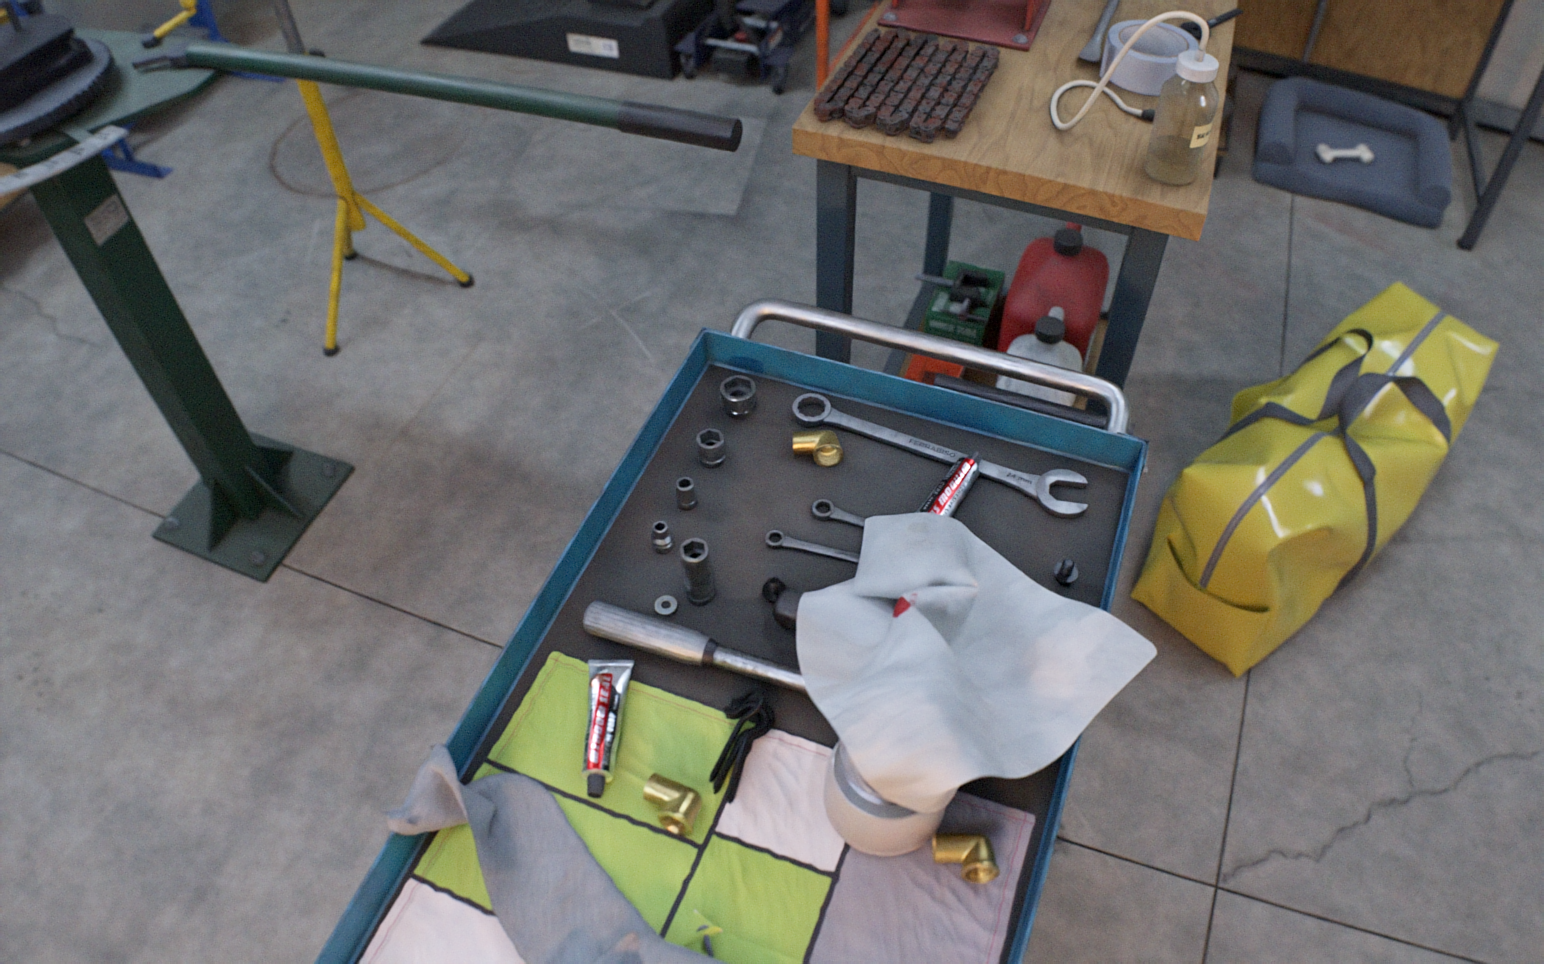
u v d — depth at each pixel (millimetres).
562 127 2844
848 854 733
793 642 847
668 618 864
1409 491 1690
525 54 3092
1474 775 1582
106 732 1698
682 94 2934
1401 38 2615
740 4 2961
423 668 1775
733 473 961
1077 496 933
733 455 974
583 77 3019
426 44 3198
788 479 954
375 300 2399
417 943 697
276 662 1786
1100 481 943
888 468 960
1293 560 1627
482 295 2395
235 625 1837
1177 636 1775
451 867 732
